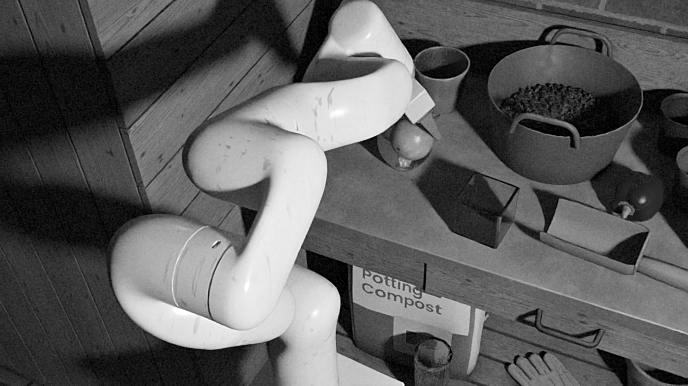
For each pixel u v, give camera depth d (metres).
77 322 1.741
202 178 0.765
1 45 1.159
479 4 1.493
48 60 1.133
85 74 1.117
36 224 1.504
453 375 1.794
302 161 0.733
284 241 0.721
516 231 1.296
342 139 0.890
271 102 0.822
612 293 1.198
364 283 1.679
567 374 1.799
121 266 0.744
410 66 1.073
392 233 1.306
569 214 1.277
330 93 0.868
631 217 1.280
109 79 1.101
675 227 1.285
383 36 0.992
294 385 1.090
